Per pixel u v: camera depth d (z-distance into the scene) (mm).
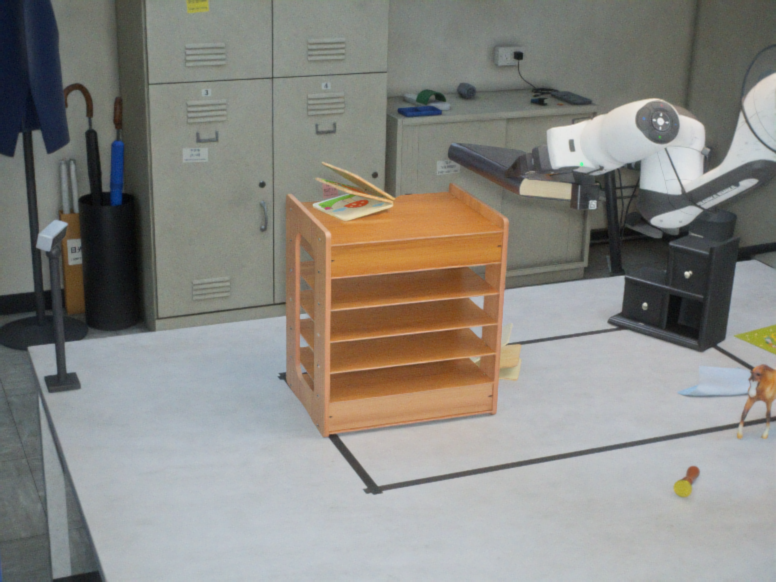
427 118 4733
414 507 1978
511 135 4932
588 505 1998
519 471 2099
